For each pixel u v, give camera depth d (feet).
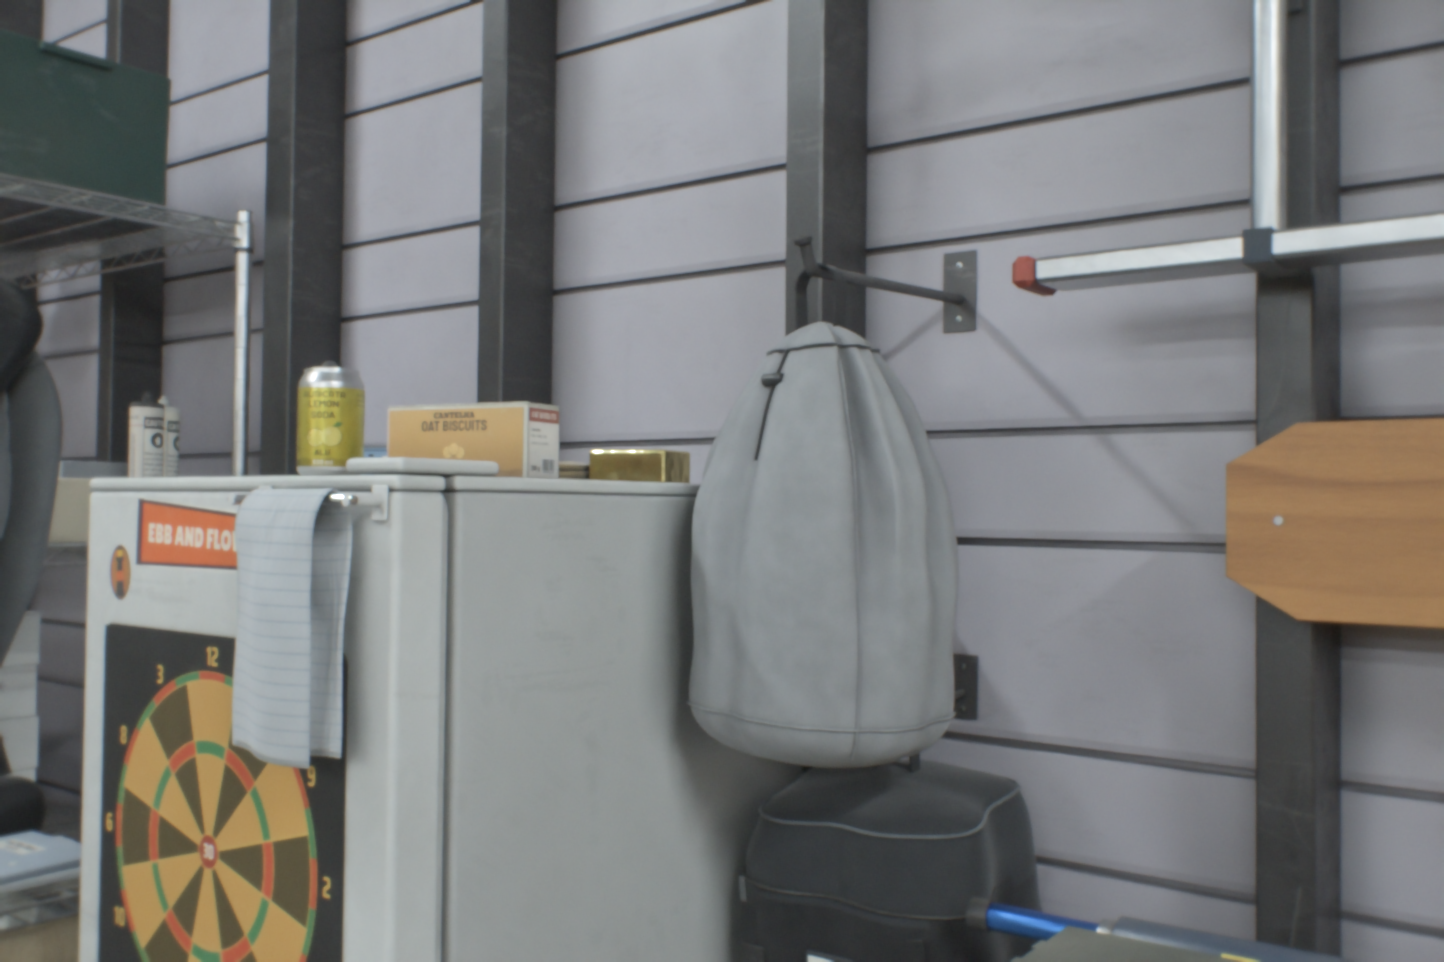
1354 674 3.965
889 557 3.704
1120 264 3.823
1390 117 3.945
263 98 7.570
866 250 5.094
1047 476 4.582
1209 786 4.217
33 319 5.437
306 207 6.888
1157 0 4.389
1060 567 4.544
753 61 5.415
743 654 3.832
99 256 7.929
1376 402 3.948
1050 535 4.573
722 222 5.492
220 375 7.765
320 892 3.453
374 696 3.351
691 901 4.249
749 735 3.827
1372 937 3.916
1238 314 4.201
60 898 6.145
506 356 5.844
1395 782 3.892
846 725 3.679
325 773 3.453
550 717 3.747
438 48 6.636
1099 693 4.447
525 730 3.669
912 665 3.695
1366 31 3.992
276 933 3.567
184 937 3.843
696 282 5.569
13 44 6.368
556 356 6.066
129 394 7.993
